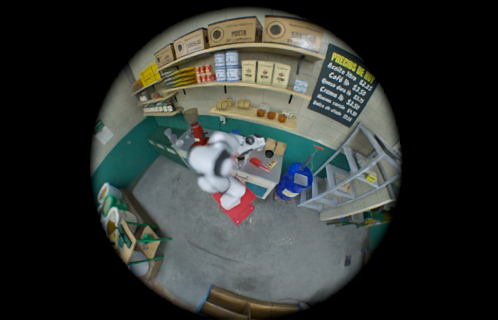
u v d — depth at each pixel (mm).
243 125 1230
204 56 575
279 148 1086
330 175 1003
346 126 668
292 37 252
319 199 1187
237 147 492
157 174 1915
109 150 868
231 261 1081
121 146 1133
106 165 838
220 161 313
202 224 1405
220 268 997
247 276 936
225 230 1379
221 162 314
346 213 877
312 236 1264
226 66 529
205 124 1446
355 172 589
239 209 864
